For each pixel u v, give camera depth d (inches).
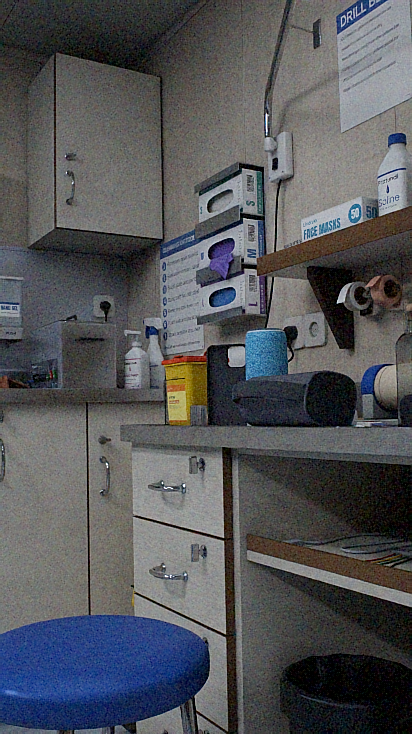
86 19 97.86
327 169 71.26
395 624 58.66
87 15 96.87
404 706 45.01
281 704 48.59
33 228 101.44
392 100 63.60
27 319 103.35
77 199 94.97
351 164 68.25
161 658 36.65
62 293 106.25
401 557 47.53
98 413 83.19
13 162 103.87
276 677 52.49
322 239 61.35
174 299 98.34
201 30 93.25
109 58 108.90
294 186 75.83
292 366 75.73
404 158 56.97
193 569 55.69
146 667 35.53
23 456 78.48
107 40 103.58
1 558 76.58
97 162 96.75
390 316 63.64
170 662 36.44
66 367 86.58
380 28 64.96
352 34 68.19
